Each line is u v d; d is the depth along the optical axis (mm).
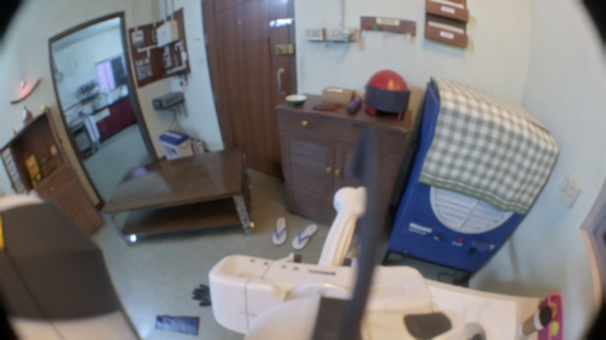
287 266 185
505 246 653
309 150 1209
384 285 151
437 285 396
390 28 894
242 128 1915
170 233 1458
